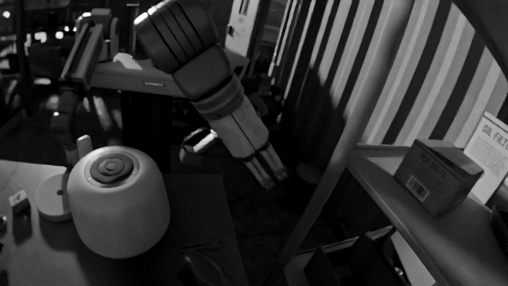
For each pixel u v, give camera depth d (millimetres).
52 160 1440
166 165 1258
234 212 1656
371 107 277
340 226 1641
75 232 354
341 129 1783
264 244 1467
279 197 1927
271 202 1850
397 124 1251
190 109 1905
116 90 2865
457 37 838
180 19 164
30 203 345
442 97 946
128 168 307
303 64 2368
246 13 3866
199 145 267
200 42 185
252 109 253
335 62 1847
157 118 1062
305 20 2356
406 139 1199
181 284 355
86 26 604
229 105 227
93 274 301
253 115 251
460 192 238
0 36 3591
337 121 1821
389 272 395
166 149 1202
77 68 541
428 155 256
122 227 263
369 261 455
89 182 259
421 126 1072
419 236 205
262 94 2235
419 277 445
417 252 192
